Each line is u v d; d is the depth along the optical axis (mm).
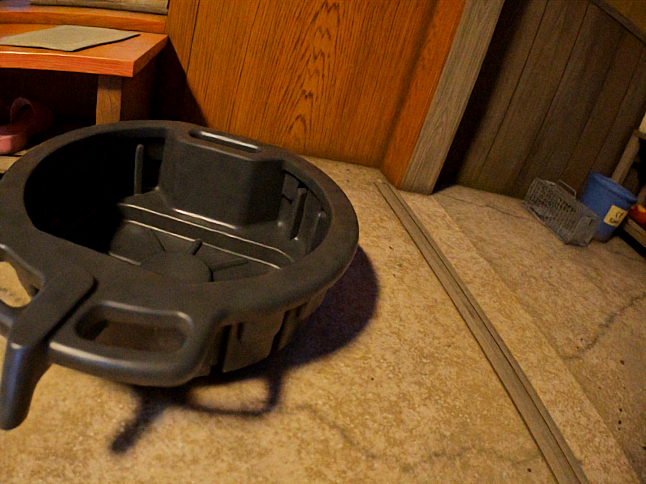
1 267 478
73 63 536
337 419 442
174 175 630
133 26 831
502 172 1270
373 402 475
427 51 956
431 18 941
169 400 405
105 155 581
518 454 444
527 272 881
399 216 930
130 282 319
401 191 1080
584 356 655
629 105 1203
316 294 392
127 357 258
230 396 433
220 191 628
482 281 790
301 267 399
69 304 271
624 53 1071
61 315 261
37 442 313
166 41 853
